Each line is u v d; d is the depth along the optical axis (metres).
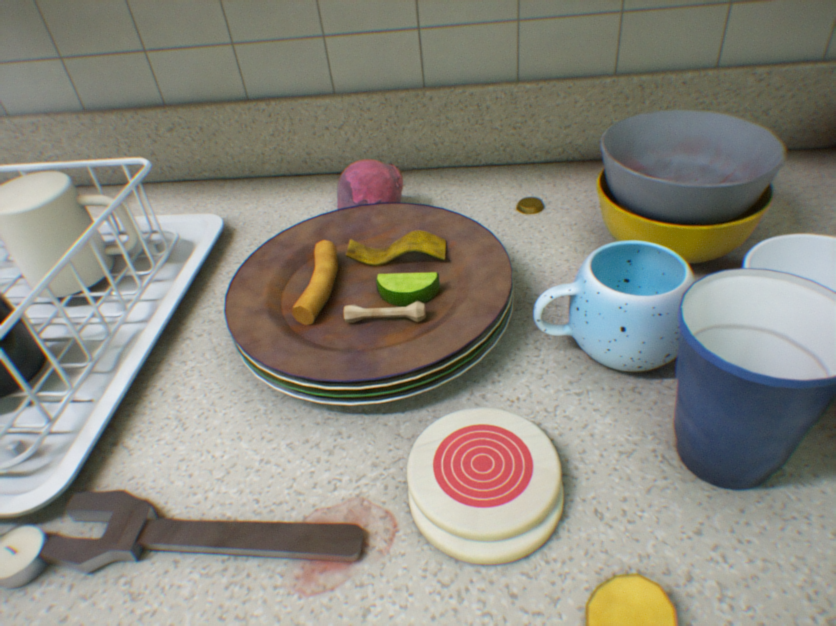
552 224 0.648
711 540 0.369
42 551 0.394
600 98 0.694
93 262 0.603
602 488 0.403
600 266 0.497
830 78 0.658
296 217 0.715
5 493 0.445
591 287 0.444
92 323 0.593
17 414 0.481
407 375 0.451
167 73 0.734
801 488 0.389
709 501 0.388
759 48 0.658
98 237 0.612
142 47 0.717
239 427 0.476
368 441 0.453
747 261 0.451
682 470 0.407
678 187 0.487
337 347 0.487
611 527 0.382
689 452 0.391
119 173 0.815
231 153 0.781
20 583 0.389
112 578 0.390
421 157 0.761
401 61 0.700
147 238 0.668
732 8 0.635
